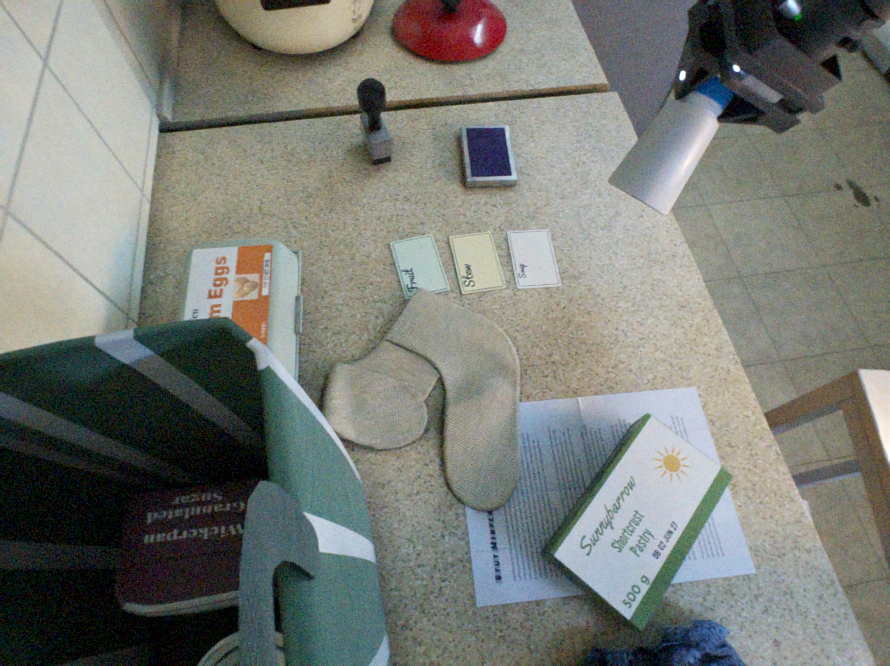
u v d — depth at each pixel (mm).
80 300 406
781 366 1507
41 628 270
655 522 397
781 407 707
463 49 675
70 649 289
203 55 672
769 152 1894
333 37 648
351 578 245
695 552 422
